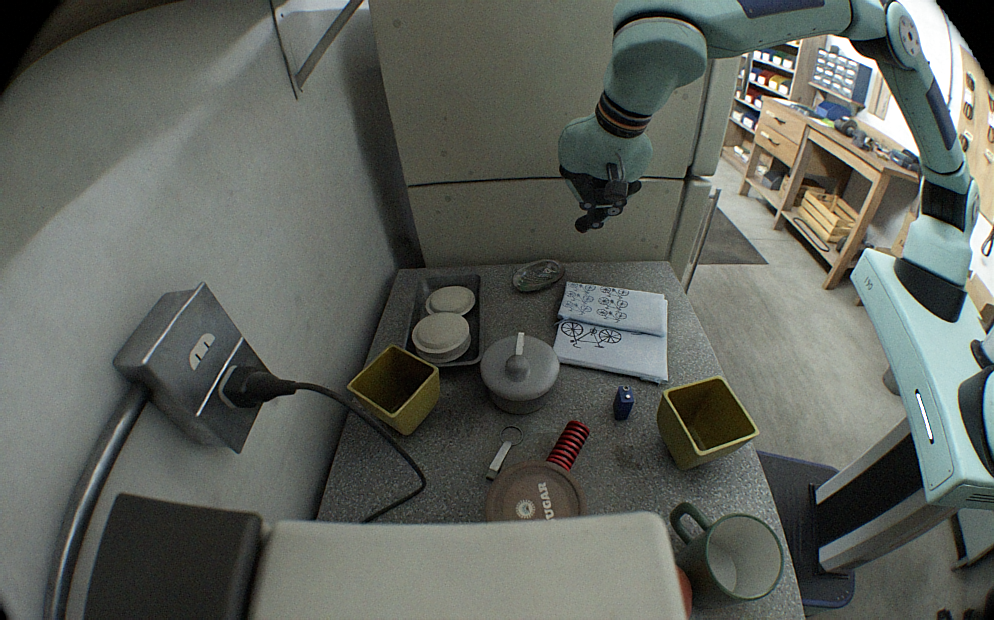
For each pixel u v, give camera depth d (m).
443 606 0.101
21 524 0.098
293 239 0.434
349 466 0.466
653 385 0.523
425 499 0.431
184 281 0.267
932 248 0.400
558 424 0.491
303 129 0.436
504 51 0.488
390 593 0.104
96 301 0.181
